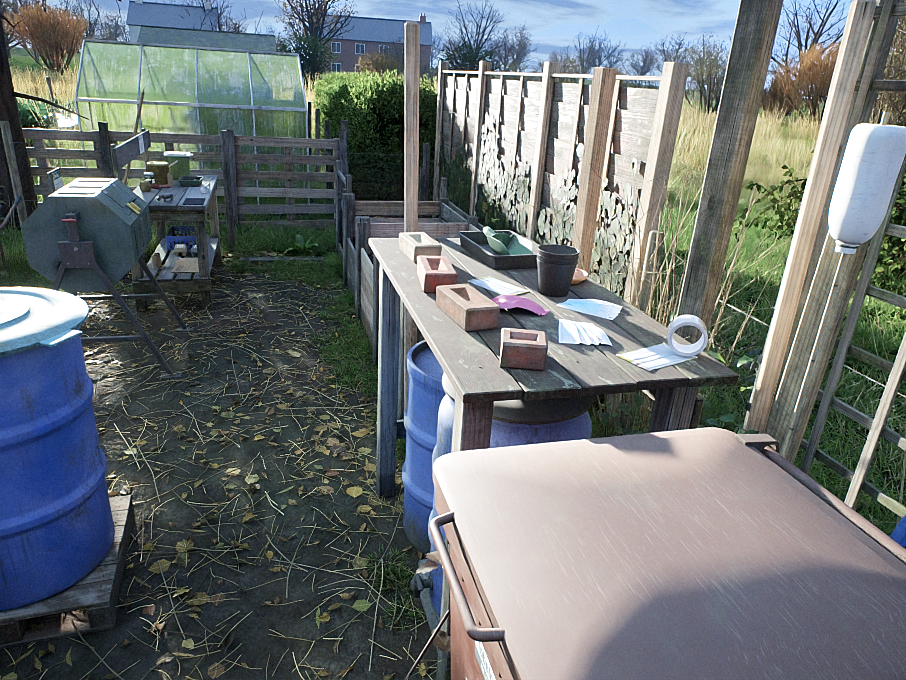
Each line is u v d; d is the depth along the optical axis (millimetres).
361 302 4900
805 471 1819
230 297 5288
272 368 4086
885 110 14432
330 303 5254
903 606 857
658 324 1846
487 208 5154
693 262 2038
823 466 3299
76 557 2135
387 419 2762
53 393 1934
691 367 1572
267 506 2809
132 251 3643
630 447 1194
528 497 1031
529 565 893
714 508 1028
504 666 835
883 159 1215
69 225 3431
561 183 3865
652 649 766
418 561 2354
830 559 933
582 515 993
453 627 1244
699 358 1628
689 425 1694
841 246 1315
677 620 809
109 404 3549
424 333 1702
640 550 924
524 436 1743
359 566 2498
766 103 44644
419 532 2551
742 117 1826
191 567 2444
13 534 1949
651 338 1739
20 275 5228
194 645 2118
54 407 1947
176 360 4119
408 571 2468
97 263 3559
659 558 911
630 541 941
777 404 1589
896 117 13548
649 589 855
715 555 924
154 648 2089
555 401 1783
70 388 2001
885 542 1043
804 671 775
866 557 944
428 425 2349
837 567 918
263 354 4218
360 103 7627
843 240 1300
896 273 6942
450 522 1048
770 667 775
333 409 3645
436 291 1855
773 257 7106
